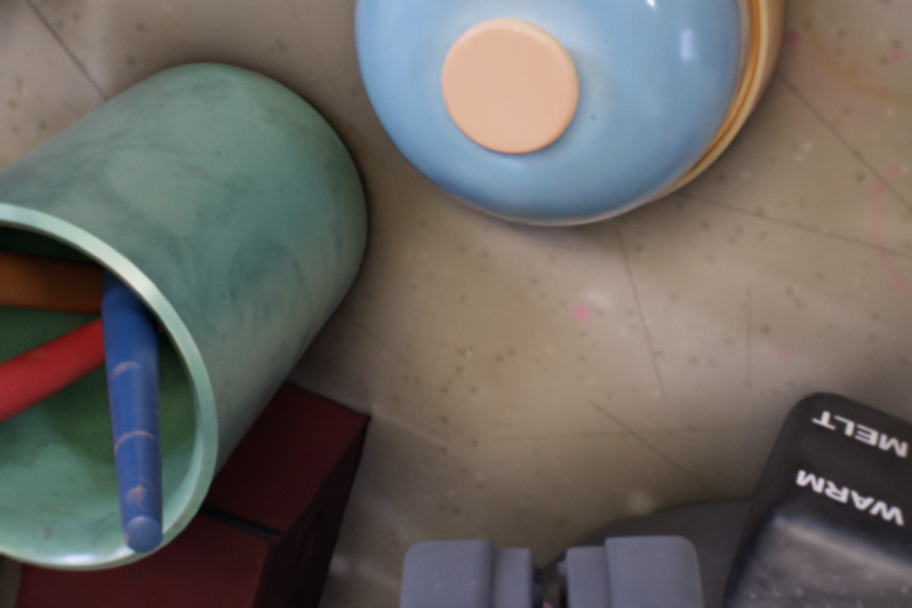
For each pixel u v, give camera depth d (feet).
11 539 1.082
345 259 1.206
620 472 1.286
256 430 1.275
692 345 1.229
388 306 1.283
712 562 1.157
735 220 1.184
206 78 1.196
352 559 1.384
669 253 1.206
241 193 1.096
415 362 1.296
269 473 1.238
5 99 1.302
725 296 1.208
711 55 1.024
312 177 1.171
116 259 0.977
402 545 1.365
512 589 0.500
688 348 1.231
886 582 1.032
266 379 1.087
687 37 1.012
